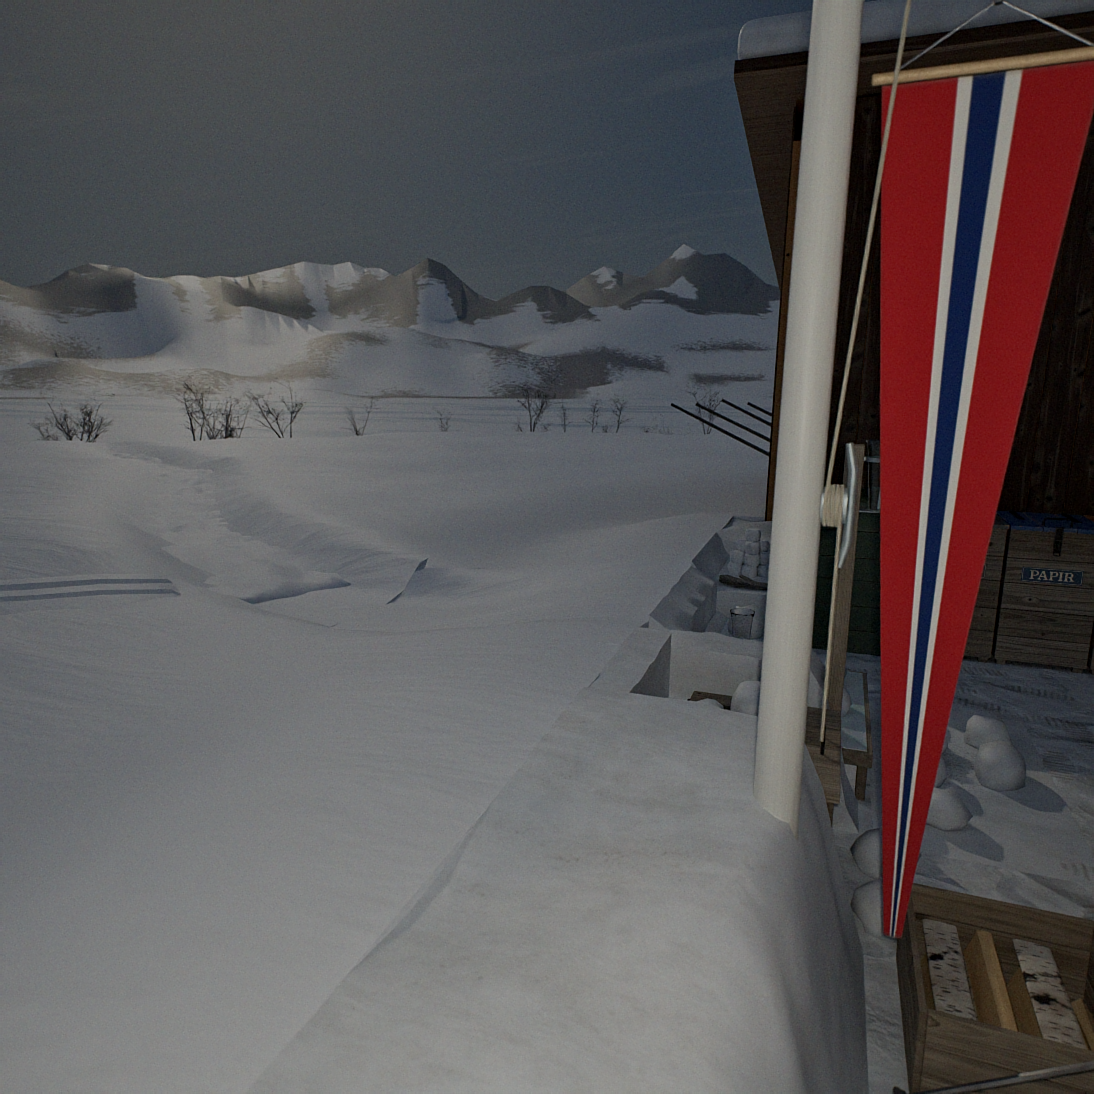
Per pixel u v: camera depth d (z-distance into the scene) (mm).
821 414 1329
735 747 1752
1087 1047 1646
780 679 1422
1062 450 4193
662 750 1723
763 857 1339
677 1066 919
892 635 1417
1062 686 3651
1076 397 4129
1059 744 3066
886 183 1291
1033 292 1252
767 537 4276
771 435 4664
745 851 1324
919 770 1446
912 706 1429
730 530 4344
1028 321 1262
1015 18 3721
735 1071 946
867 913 1992
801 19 3988
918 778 1449
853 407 4487
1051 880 2231
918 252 1294
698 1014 990
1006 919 1812
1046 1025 1552
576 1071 900
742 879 1241
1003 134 1228
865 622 4018
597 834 1436
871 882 2070
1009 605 3858
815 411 1325
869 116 4206
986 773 2741
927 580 1381
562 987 1025
